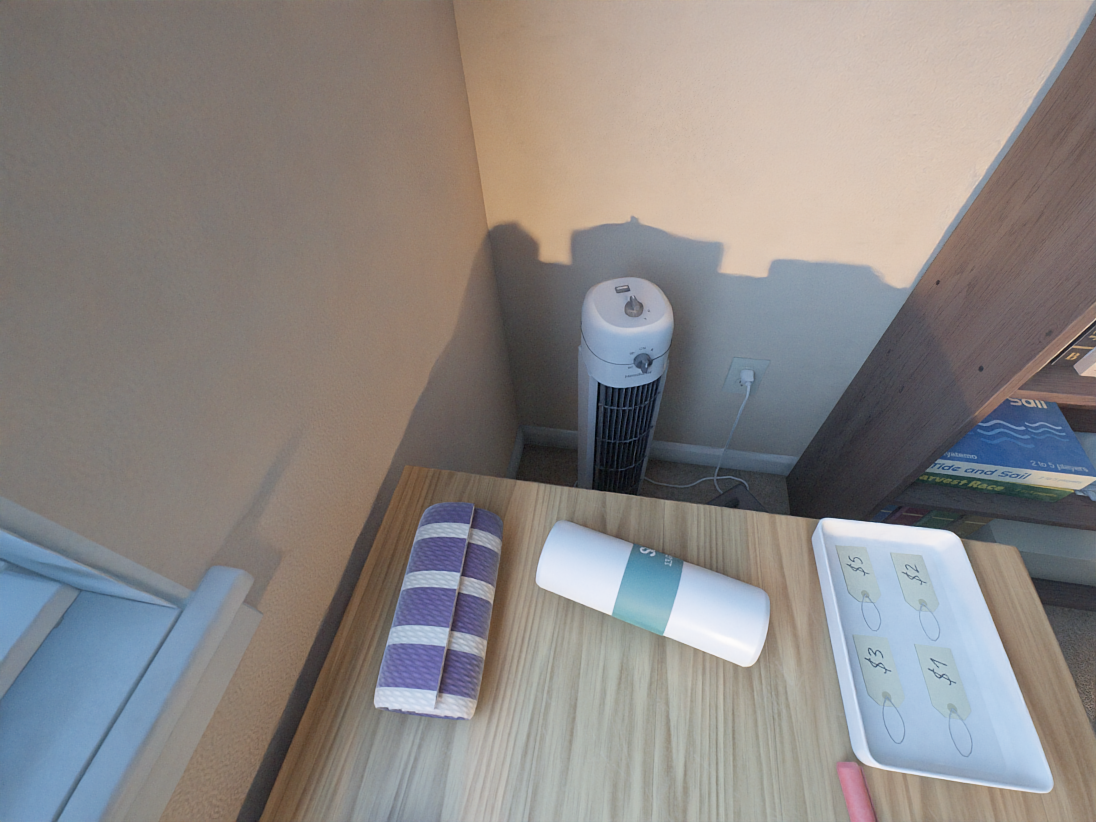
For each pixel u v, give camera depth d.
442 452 0.855
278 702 0.472
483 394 1.070
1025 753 0.398
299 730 0.452
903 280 0.894
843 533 0.531
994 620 0.479
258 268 0.386
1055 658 0.456
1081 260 0.553
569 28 0.684
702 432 1.364
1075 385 0.653
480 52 0.727
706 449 1.414
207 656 0.337
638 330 0.708
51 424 0.256
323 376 0.488
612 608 0.462
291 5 0.388
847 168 0.762
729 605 0.434
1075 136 0.577
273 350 0.413
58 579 0.340
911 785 0.405
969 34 0.613
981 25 0.604
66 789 0.285
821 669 0.461
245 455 0.395
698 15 0.647
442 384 0.818
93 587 0.341
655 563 0.463
